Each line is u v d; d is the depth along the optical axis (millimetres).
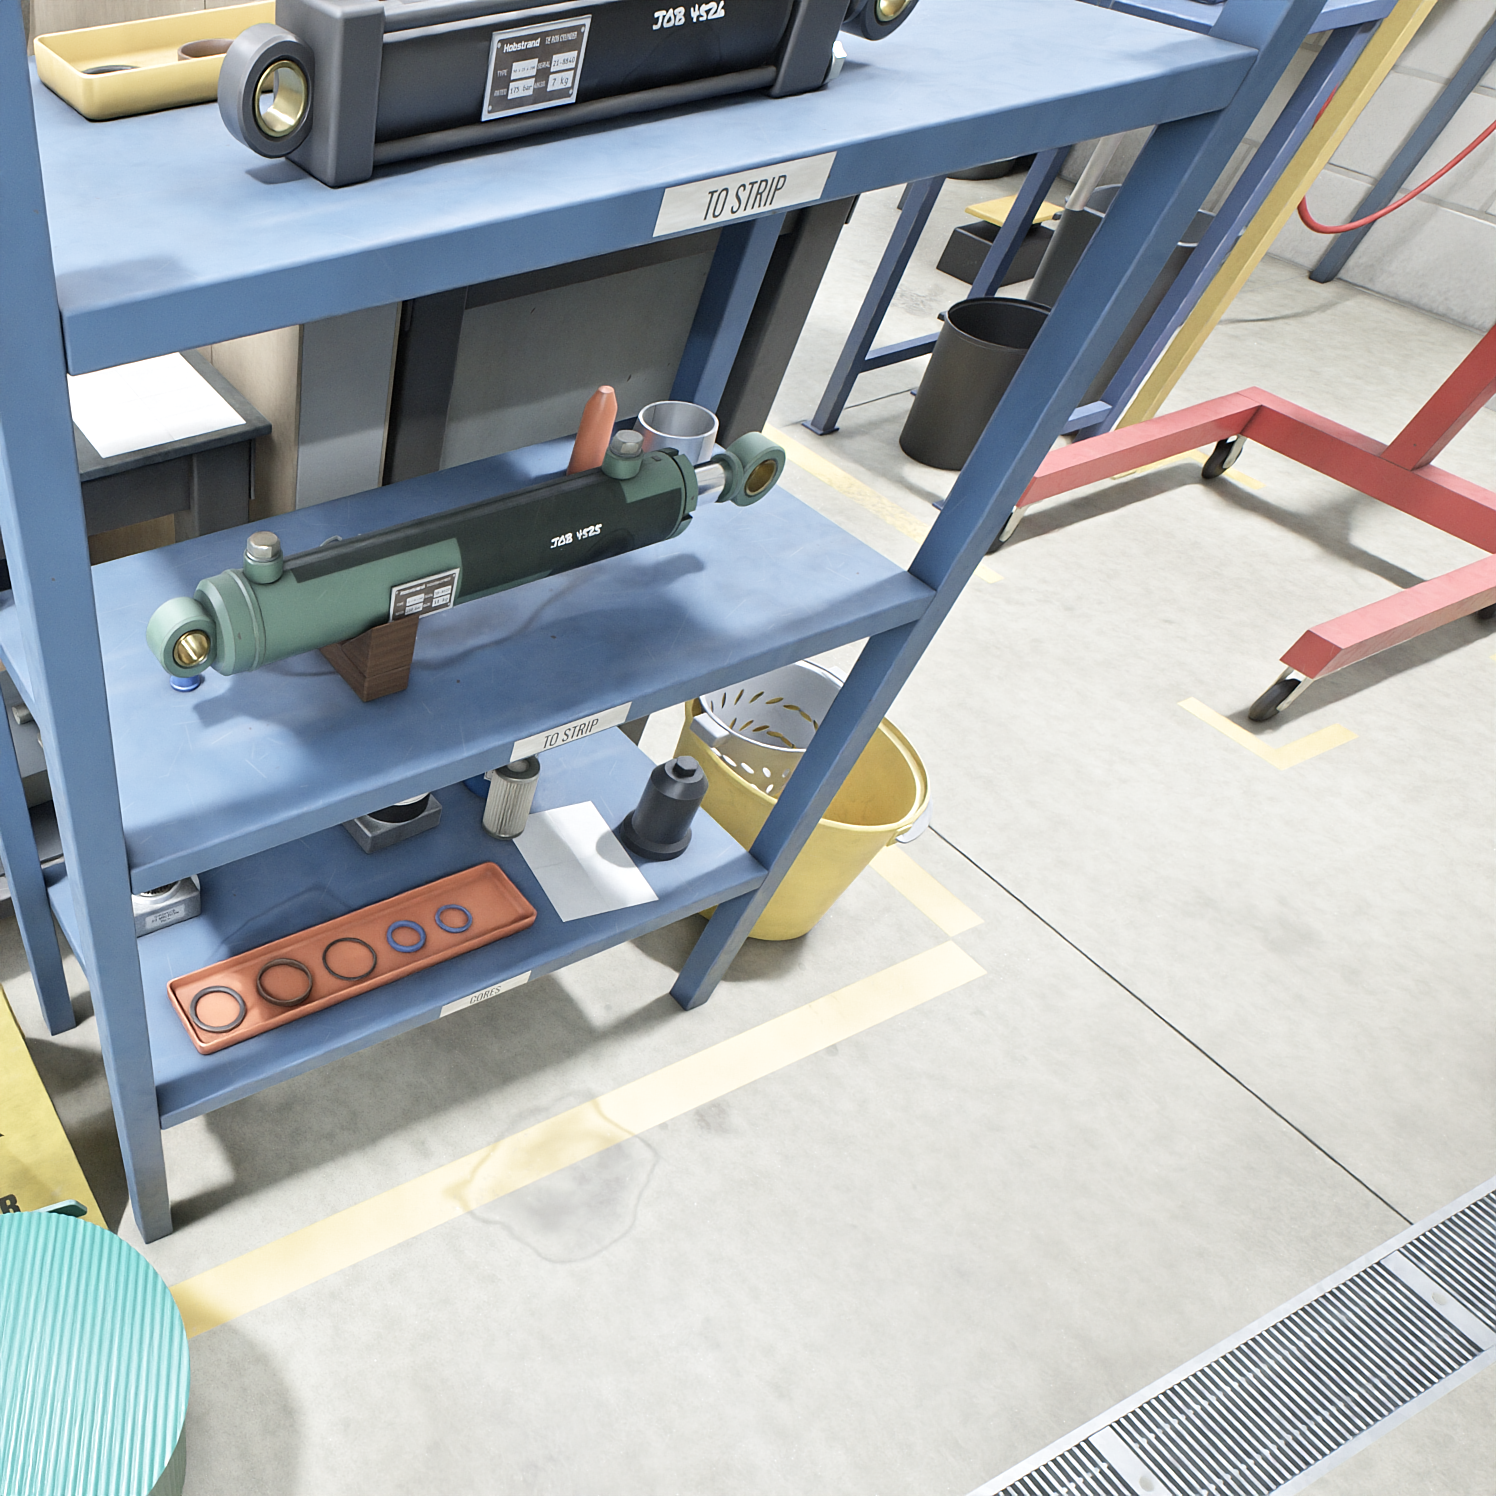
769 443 933
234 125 558
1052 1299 1283
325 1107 1465
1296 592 2084
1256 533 2203
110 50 698
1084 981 1556
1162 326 2102
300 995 1201
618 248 588
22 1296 968
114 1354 935
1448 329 2701
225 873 1316
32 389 514
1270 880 1658
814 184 609
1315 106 1822
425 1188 1389
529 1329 1278
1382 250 2782
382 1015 1186
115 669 947
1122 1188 1365
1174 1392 1222
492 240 554
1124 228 768
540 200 557
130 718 908
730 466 934
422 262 548
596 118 608
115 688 932
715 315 1096
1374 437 2409
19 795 1173
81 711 672
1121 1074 1463
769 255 1057
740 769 1514
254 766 869
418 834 1347
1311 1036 1490
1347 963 1562
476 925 1254
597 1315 1286
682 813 1256
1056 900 1646
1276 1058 1471
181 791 854
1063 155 2172
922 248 3071
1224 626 2028
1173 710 1893
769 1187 1378
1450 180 2638
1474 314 2678
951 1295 1289
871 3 643
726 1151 1410
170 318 516
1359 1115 1416
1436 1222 1327
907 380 2619
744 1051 1499
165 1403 910
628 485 887
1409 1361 1233
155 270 517
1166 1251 1314
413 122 573
